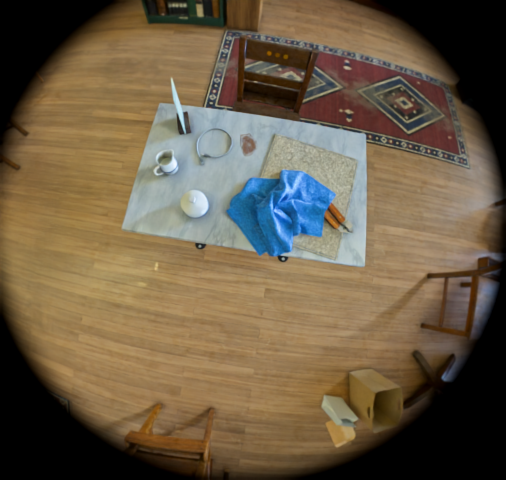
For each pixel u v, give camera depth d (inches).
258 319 57.53
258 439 50.49
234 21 77.90
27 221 60.64
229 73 75.01
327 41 81.61
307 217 33.99
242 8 72.41
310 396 53.48
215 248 61.26
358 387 49.49
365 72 78.30
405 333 57.80
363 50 81.62
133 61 75.56
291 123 38.43
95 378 52.09
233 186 35.33
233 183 35.45
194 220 33.84
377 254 62.65
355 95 75.22
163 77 73.98
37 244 59.26
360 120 72.74
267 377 54.31
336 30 83.75
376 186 67.52
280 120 38.47
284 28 82.27
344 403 50.85
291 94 50.91
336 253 33.37
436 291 60.76
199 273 59.59
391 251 63.02
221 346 55.66
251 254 61.28
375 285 60.62
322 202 34.44
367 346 56.79
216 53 77.39
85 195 63.22
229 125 37.83
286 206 33.11
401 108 75.14
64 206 62.20
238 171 35.95
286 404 52.86
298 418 52.07
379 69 79.23
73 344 53.74
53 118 69.10
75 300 56.42
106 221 61.73
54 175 64.30
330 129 38.51
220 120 38.00
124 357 53.86
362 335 57.43
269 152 36.76
